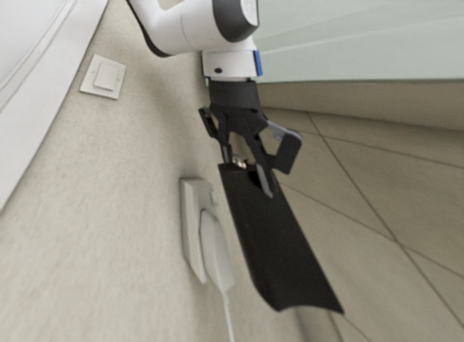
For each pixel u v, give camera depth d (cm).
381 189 36.0
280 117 46.7
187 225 27.8
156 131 31.3
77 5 27.2
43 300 17.9
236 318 31.0
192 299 26.9
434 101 25.7
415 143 35.5
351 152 38.4
